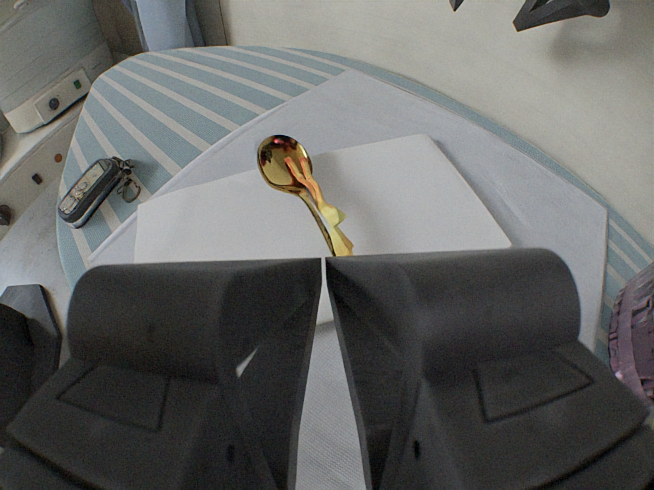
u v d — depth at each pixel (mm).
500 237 142
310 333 72
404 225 147
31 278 227
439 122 205
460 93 247
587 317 119
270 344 65
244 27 366
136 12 351
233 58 277
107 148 196
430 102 221
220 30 404
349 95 222
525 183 173
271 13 315
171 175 173
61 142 414
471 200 156
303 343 65
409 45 244
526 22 128
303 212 151
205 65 271
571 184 176
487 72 210
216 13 374
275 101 218
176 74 265
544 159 191
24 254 244
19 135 405
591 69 134
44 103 344
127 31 649
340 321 71
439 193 158
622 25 87
